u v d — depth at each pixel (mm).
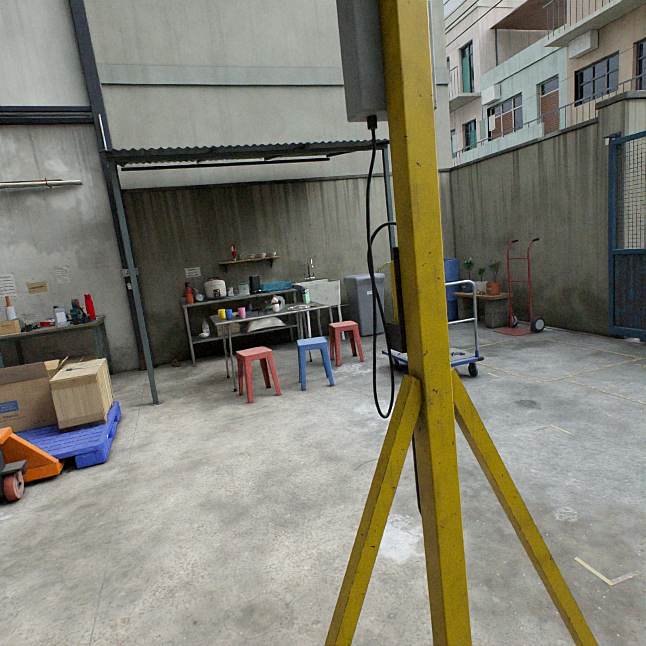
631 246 4642
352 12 904
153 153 4631
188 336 6293
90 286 5879
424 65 887
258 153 4549
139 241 5997
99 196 5789
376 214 7020
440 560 1046
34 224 5606
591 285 5225
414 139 899
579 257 5315
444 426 1005
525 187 5915
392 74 902
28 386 3720
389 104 930
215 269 6348
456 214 7362
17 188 5509
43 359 5812
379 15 918
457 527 1049
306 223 6684
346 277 6617
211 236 6278
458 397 1025
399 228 970
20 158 5483
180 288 6230
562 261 5548
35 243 5632
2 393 3669
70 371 3737
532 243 5948
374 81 931
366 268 7077
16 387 3695
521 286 6252
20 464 2905
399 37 864
